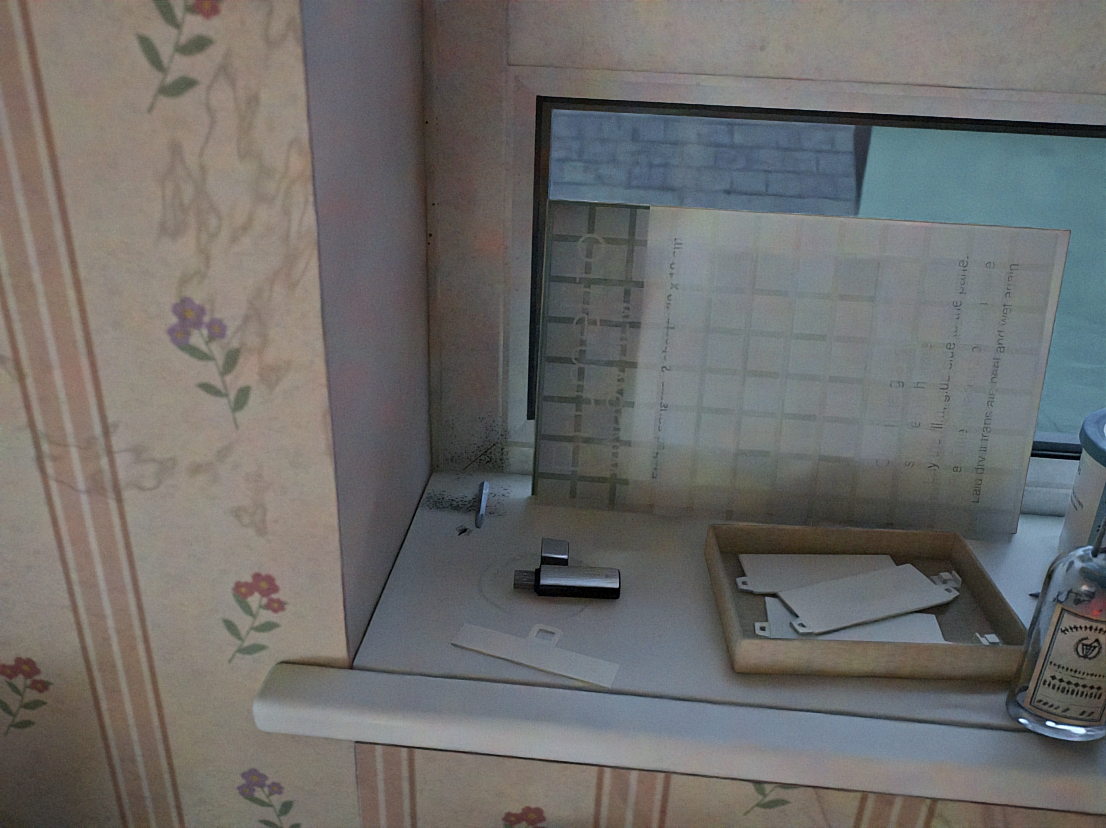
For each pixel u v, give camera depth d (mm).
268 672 458
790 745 425
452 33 519
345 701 439
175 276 379
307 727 439
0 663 482
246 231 368
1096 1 485
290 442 408
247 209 364
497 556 549
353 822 510
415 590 517
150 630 463
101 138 357
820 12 498
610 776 478
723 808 480
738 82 519
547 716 435
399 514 549
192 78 344
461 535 567
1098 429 541
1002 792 418
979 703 454
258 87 343
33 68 348
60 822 532
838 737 430
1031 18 491
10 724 501
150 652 469
